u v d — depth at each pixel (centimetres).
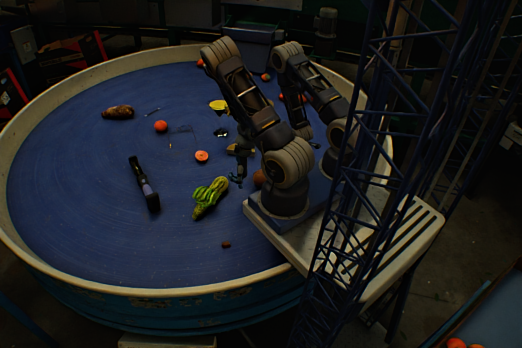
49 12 264.7
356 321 153.5
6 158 141.8
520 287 83.7
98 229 116.5
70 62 229.9
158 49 234.0
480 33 29.9
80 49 221.6
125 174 141.1
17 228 113.6
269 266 108.0
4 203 122.0
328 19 204.7
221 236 117.1
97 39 240.4
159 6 250.0
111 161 147.8
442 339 76.6
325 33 211.8
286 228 93.0
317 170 110.0
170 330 106.2
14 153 149.6
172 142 160.6
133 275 102.6
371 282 75.1
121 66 223.8
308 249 89.6
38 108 174.4
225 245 112.5
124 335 114.2
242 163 117.9
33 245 108.2
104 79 217.4
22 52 293.6
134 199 129.5
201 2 221.3
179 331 106.3
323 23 207.9
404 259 80.2
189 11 228.7
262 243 115.4
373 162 51.2
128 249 110.5
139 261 107.0
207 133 167.5
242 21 240.6
